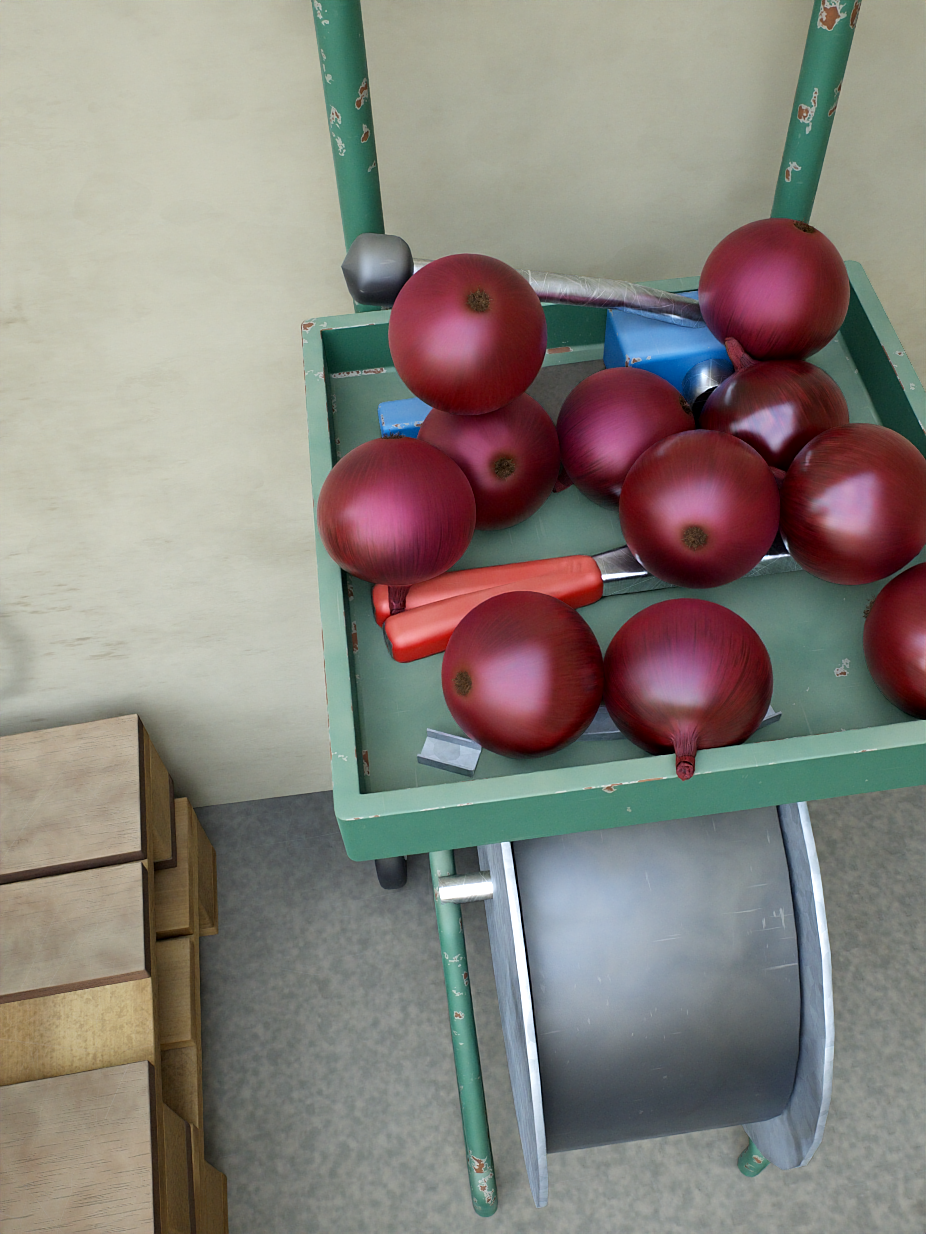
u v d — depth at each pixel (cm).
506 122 69.8
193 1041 108.5
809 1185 111.8
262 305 78.7
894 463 53.7
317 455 64.1
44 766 108.2
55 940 98.6
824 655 60.2
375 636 61.8
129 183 69.8
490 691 52.2
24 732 118.9
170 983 110.7
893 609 54.1
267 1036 121.8
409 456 55.7
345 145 61.9
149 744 114.4
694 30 66.4
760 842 73.2
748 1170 109.5
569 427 61.6
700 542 55.1
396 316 56.5
